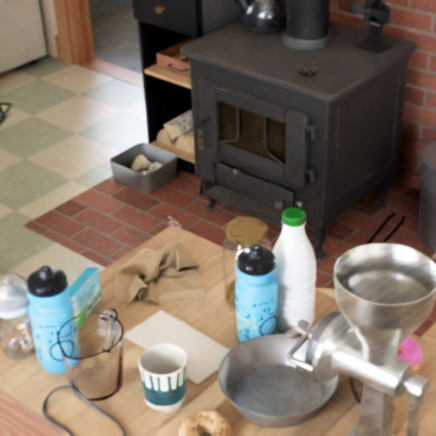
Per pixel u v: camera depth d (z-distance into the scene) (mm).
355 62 3224
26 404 1563
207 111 3405
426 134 3692
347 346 1375
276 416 1456
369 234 3579
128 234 3617
